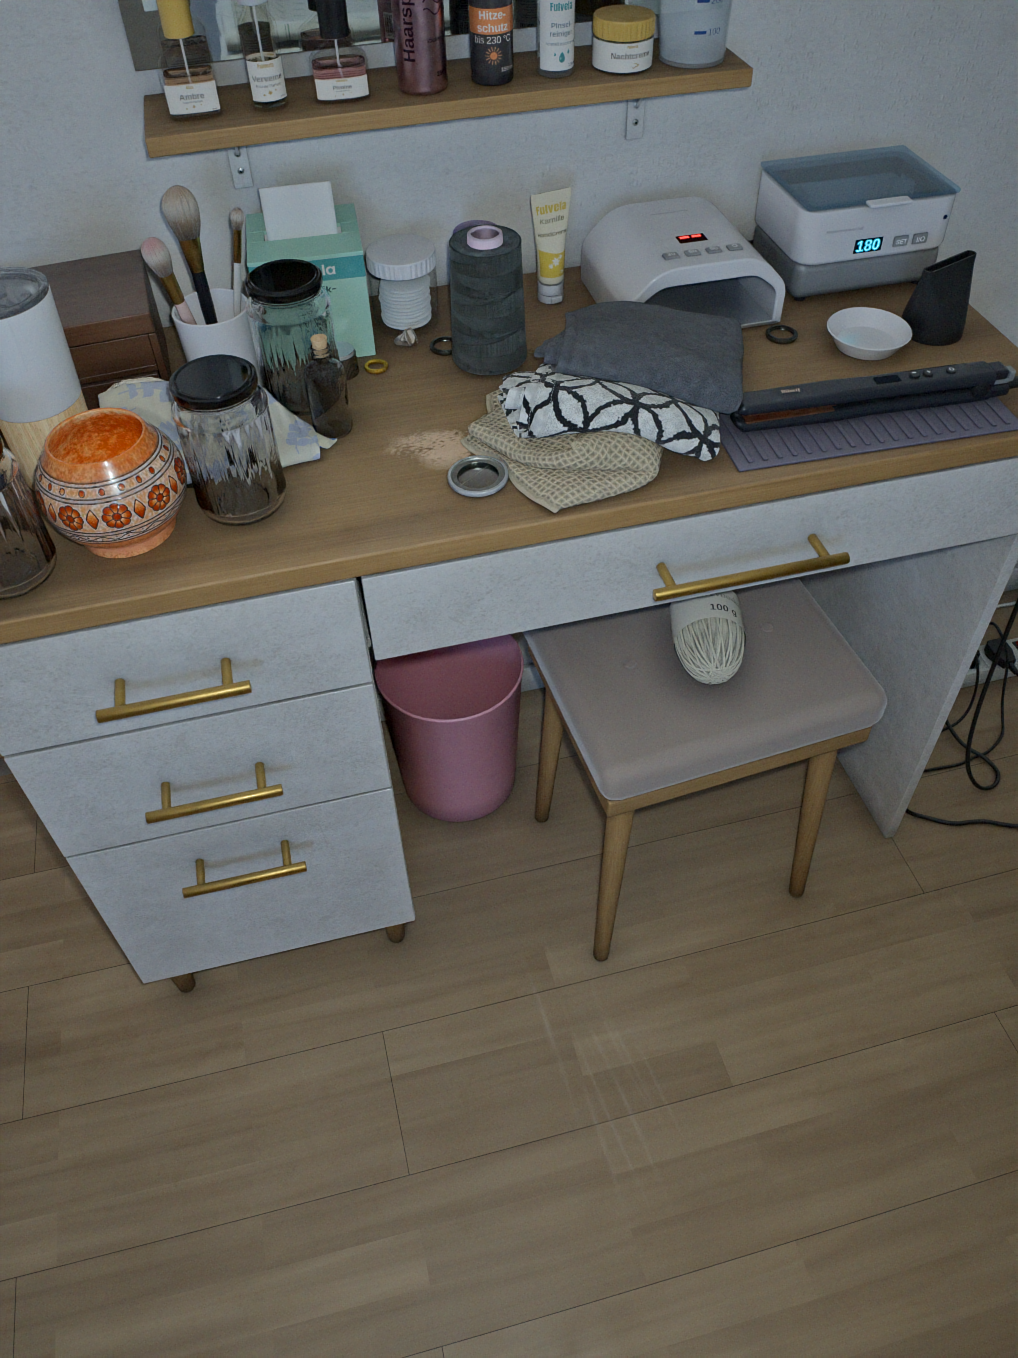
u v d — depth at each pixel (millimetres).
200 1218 1256
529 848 1602
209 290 1037
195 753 1045
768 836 1607
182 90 951
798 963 1465
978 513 1082
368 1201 1266
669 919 1516
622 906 1532
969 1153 1286
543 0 978
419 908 1537
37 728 966
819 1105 1332
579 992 1443
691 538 1003
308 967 1477
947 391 1032
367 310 1095
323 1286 1204
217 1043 1404
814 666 1226
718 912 1522
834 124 1226
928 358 1110
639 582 1029
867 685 1204
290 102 999
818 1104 1333
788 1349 1150
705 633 1163
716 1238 1230
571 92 1012
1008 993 1426
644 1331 1166
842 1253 1215
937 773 1680
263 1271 1215
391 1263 1219
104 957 1493
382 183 1147
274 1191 1276
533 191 1196
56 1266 1221
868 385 1009
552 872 1573
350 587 939
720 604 1181
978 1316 1166
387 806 1189
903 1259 1208
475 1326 1173
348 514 952
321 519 948
